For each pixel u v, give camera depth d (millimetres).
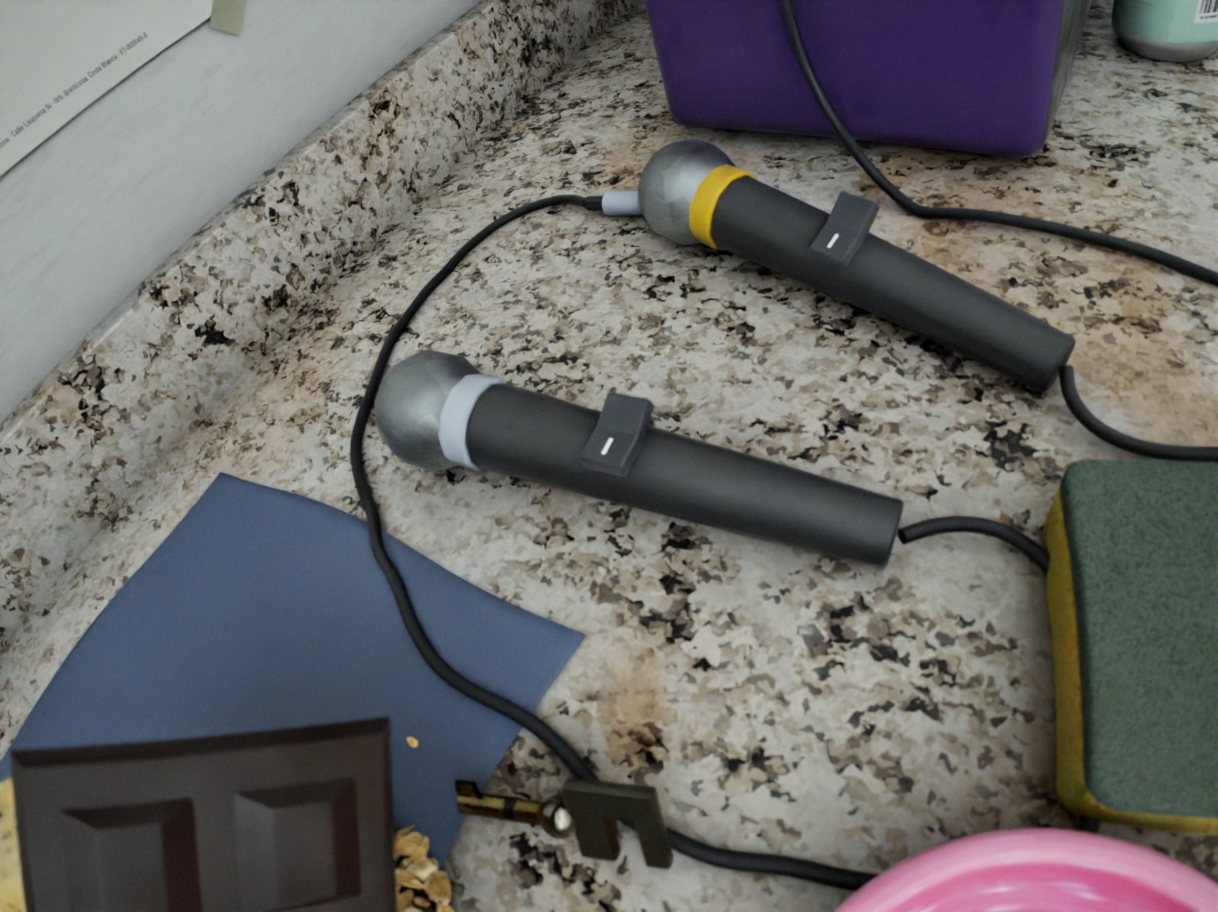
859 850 172
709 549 237
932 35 271
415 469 299
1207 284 241
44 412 302
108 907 94
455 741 220
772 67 325
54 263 302
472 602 249
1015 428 231
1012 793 168
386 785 124
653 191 308
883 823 174
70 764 97
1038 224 274
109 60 290
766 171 358
